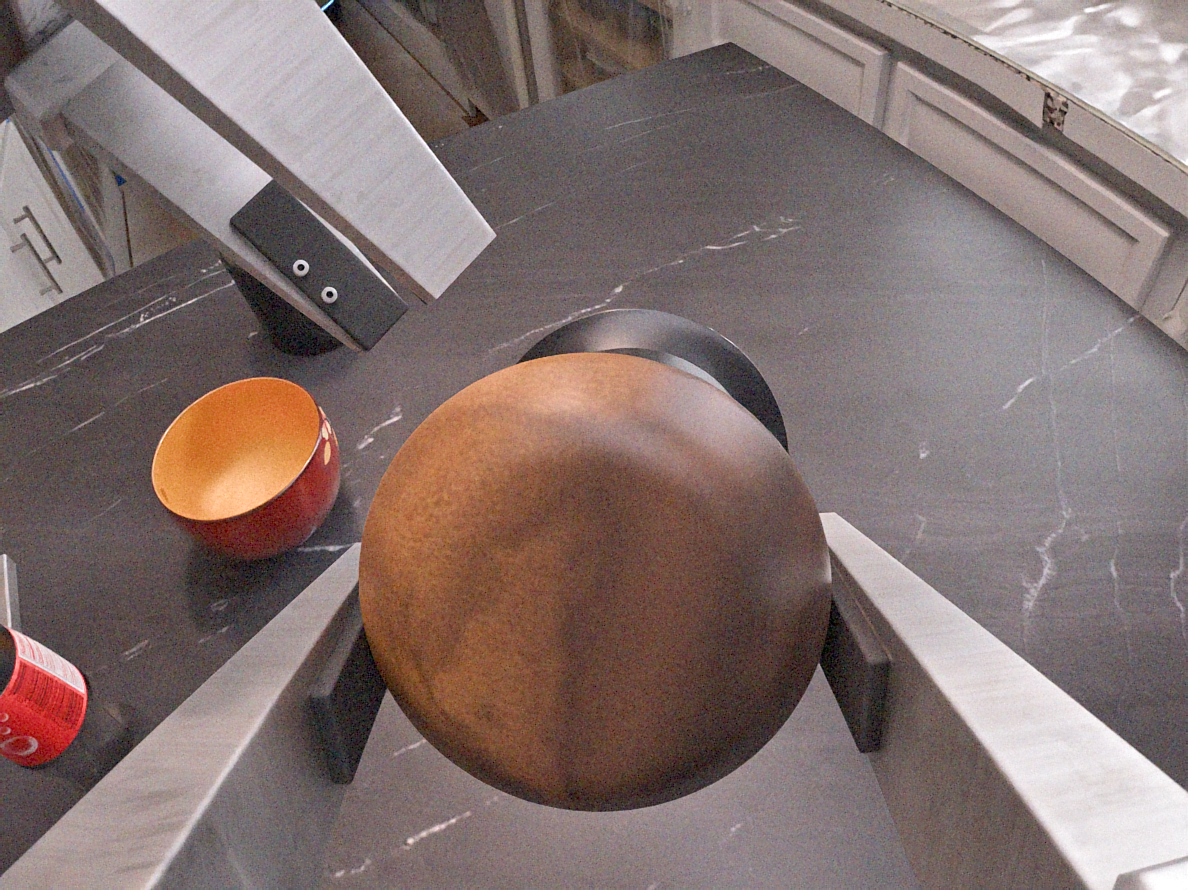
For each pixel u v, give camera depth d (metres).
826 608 0.075
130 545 0.519
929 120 0.812
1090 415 0.518
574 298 0.633
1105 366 0.544
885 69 0.846
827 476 0.507
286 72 0.085
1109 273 0.687
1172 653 0.406
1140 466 0.487
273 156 0.085
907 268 0.625
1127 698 0.394
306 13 0.085
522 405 0.072
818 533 0.075
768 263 0.640
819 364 0.568
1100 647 0.415
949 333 0.577
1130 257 0.656
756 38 1.013
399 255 0.093
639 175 0.733
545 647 0.071
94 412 0.605
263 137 0.084
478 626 0.072
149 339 0.655
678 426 0.070
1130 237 0.647
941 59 0.742
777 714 0.075
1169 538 0.452
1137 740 0.379
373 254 0.094
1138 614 0.424
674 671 0.071
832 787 0.388
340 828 0.394
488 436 0.071
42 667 0.331
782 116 0.783
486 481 0.070
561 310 0.625
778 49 0.984
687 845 0.377
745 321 0.601
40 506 0.548
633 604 0.070
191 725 0.058
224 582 0.495
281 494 0.440
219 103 0.081
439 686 0.073
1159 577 0.437
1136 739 0.379
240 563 0.504
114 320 0.677
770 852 0.371
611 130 0.788
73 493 0.553
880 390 0.548
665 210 0.696
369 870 0.380
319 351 0.616
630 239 0.674
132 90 0.120
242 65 0.082
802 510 0.074
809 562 0.073
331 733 0.070
